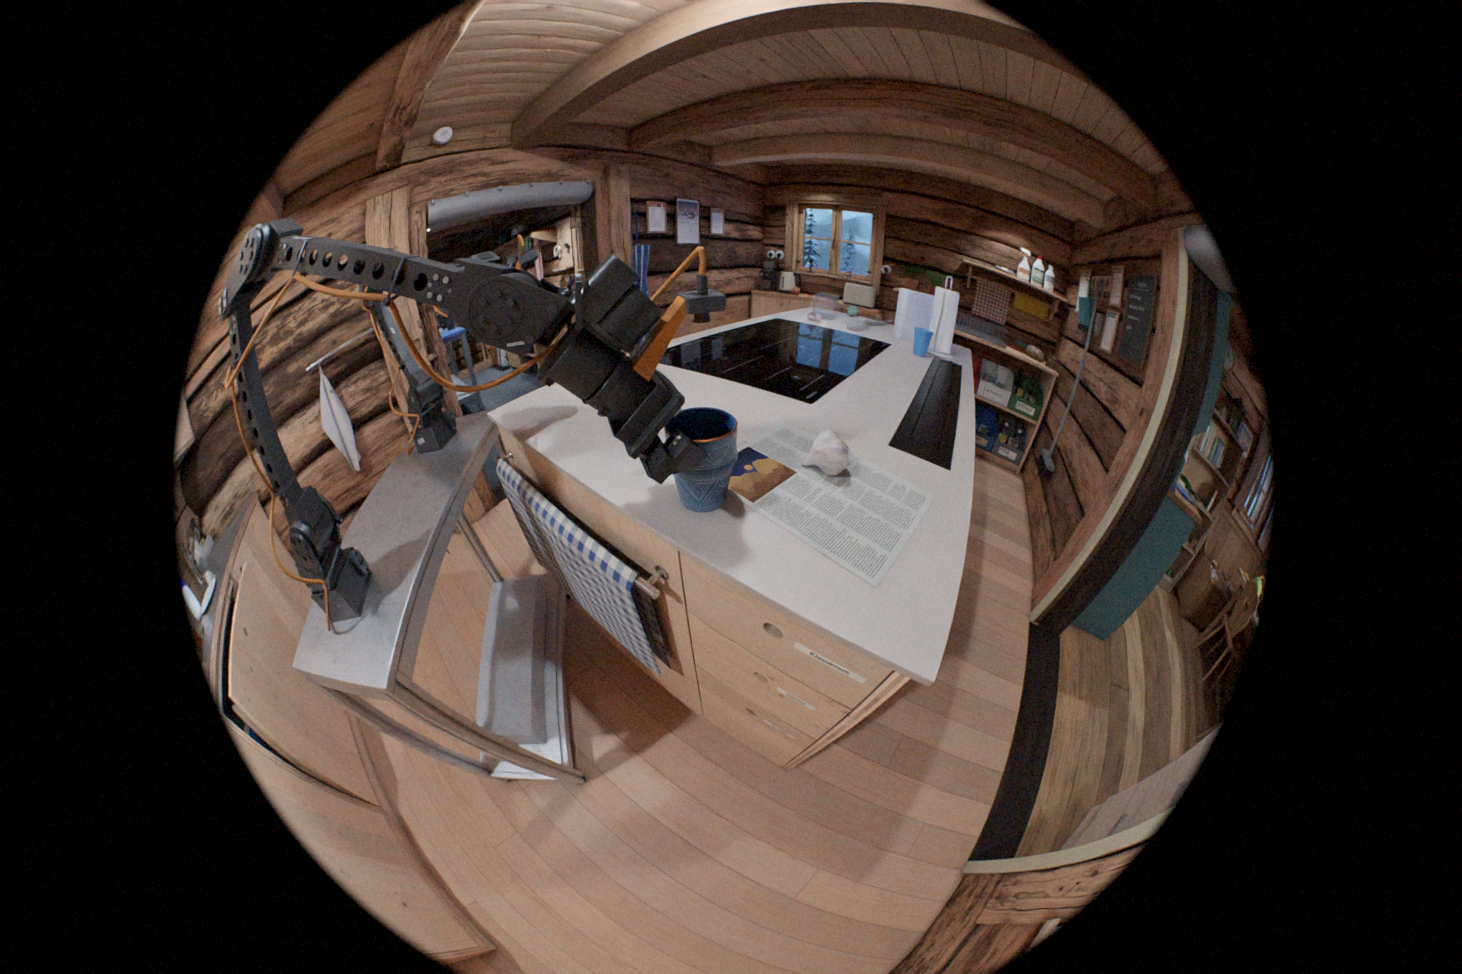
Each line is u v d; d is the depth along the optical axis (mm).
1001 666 998
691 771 829
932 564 344
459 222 2489
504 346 223
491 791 648
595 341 266
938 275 2086
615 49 391
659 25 288
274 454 145
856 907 389
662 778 804
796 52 485
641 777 801
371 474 1079
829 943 281
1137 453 574
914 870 454
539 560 862
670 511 417
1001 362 2093
